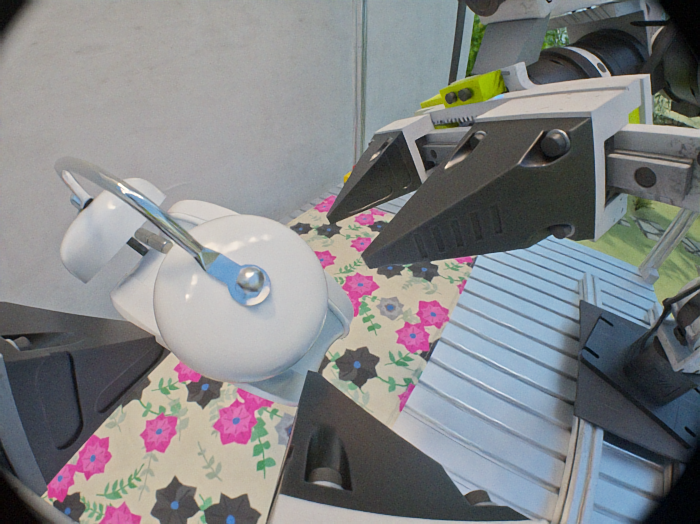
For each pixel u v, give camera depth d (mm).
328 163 929
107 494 213
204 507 222
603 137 51
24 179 292
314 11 600
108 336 57
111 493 215
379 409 313
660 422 210
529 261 523
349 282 488
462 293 459
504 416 293
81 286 425
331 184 996
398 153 142
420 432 288
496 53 96
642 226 2100
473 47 3025
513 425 282
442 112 127
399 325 412
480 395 318
